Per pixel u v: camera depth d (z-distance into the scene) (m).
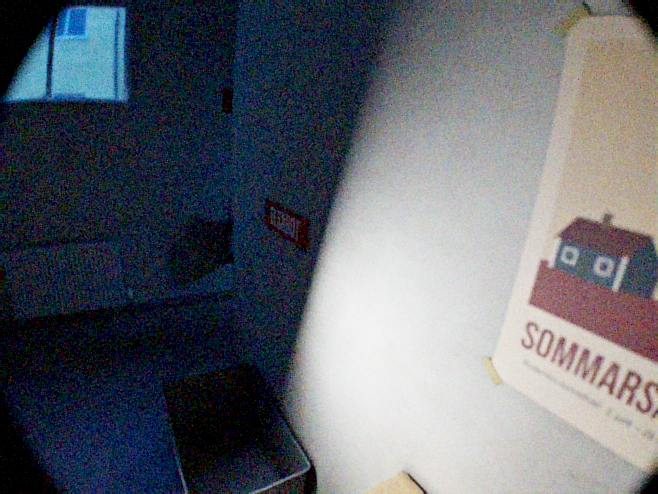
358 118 0.835
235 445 1.682
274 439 1.580
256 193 1.532
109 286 2.555
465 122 0.578
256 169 1.501
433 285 0.681
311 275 1.143
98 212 2.431
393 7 0.687
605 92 0.386
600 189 0.410
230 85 2.689
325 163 0.991
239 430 1.781
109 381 1.982
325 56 0.933
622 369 0.401
